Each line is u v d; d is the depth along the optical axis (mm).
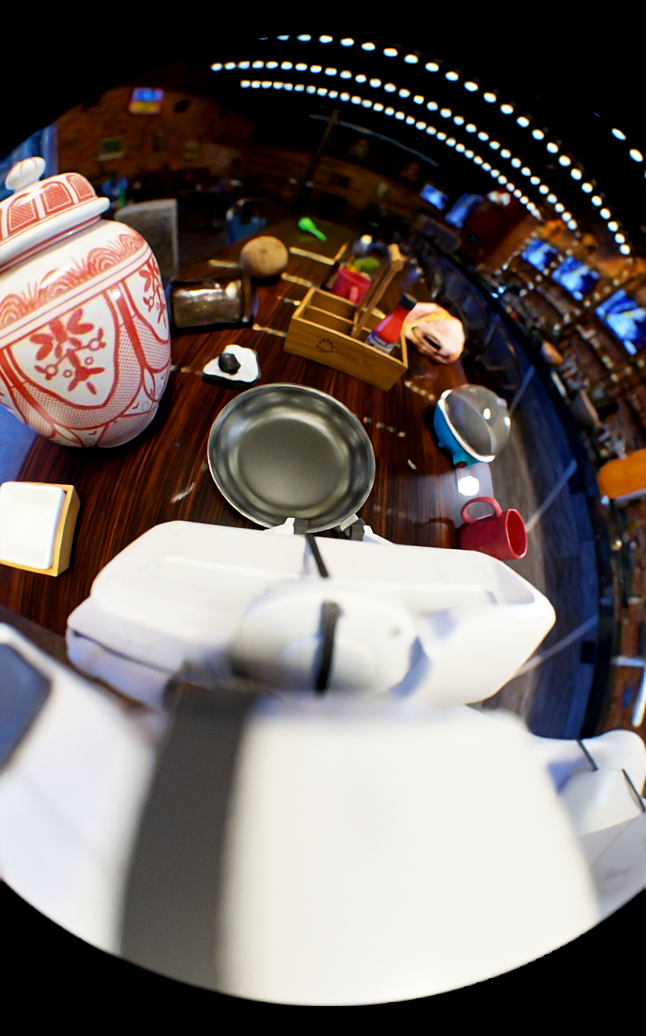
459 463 395
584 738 357
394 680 70
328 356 335
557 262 1827
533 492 1187
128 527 201
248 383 279
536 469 1175
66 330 59
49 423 98
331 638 55
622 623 1378
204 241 1620
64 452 179
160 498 222
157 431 234
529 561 1141
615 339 1310
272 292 371
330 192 3823
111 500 198
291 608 57
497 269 3666
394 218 3723
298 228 598
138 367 132
